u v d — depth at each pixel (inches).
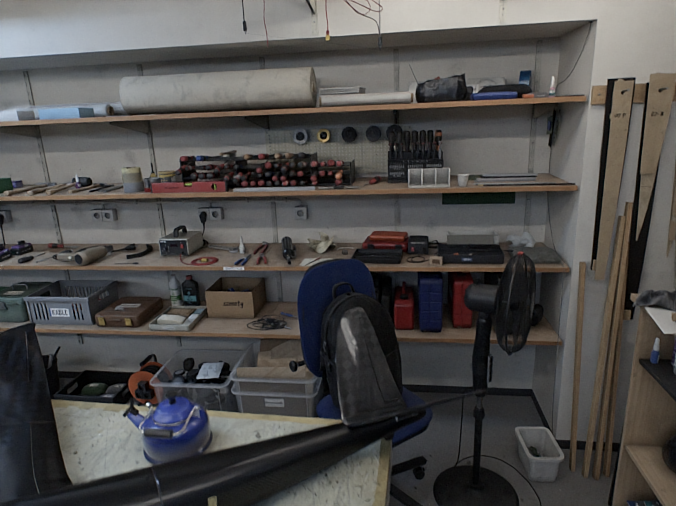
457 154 101.75
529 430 94.43
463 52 96.13
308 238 103.28
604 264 83.48
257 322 104.94
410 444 100.02
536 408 109.94
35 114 103.45
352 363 52.97
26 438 46.07
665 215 82.13
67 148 113.37
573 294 88.07
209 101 89.61
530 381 113.89
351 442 46.92
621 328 85.05
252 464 41.34
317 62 100.42
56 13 86.60
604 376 86.66
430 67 97.73
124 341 126.32
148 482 38.00
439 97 85.38
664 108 75.65
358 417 48.78
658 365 68.32
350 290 85.13
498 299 72.59
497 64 95.90
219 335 100.65
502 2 76.20
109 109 102.86
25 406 51.10
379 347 56.17
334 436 46.10
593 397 87.44
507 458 94.88
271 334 98.90
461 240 100.40
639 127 78.89
